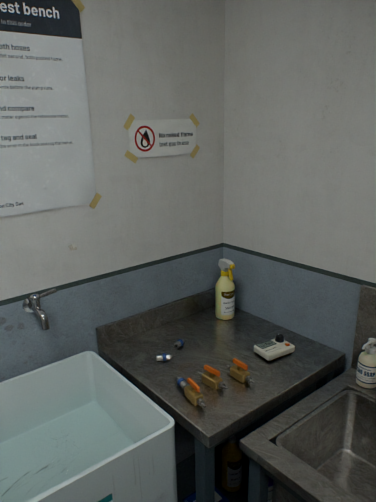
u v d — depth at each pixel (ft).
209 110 5.160
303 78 4.325
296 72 4.374
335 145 4.209
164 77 4.661
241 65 4.926
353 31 3.821
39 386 4.434
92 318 4.856
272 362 4.470
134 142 4.615
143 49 4.425
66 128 4.117
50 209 4.229
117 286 4.961
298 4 4.188
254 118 4.947
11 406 4.291
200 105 5.058
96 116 4.287
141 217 4.931
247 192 5.299
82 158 4.295
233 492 5.797
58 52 3.899
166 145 4.887
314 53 4.168
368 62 3.777
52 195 4.195
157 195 4.994
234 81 5.064
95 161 4.401
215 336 5.073
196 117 5.065
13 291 4.202
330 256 4.543
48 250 4.323
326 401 4.035
